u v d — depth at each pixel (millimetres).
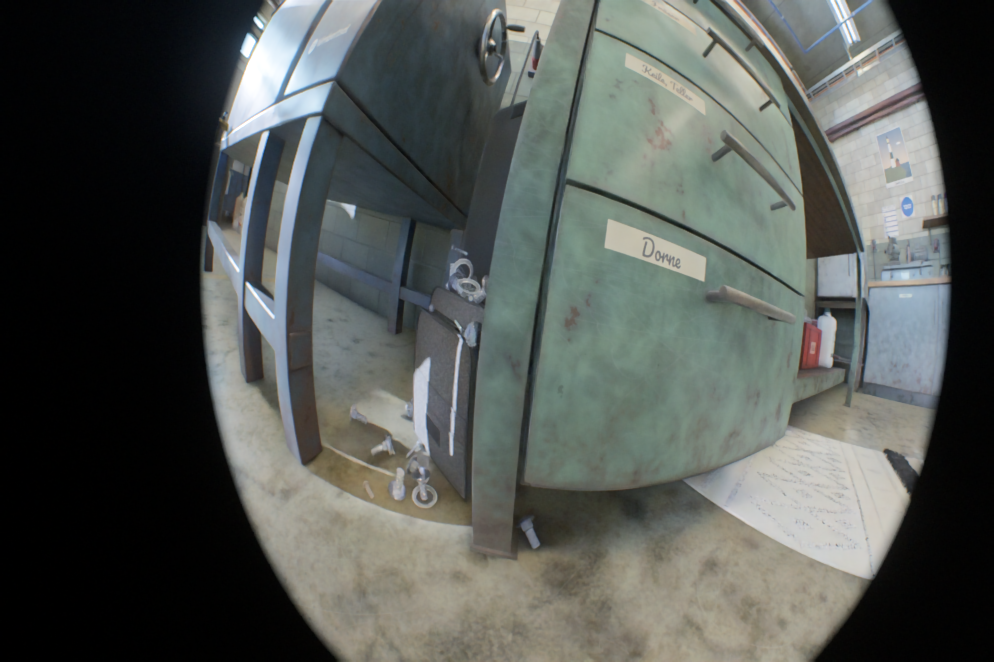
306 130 100
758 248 241
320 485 89
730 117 243
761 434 241
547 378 182
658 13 228
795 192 282
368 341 494
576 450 185
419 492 198
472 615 92
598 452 189
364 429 225
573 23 210
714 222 223
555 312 186
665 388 204
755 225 242
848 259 972
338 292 691
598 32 206
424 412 279
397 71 216
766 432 244
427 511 179
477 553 161
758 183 249
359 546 78
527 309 191
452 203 581
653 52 219
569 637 96
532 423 178
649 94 213
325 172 137
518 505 256
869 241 862
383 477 179
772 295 247
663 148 213
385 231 770
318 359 263
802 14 799
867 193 845
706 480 337
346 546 65
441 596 94
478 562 151
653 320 203
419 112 315
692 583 143
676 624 98
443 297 321
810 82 1377
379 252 761
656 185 209
